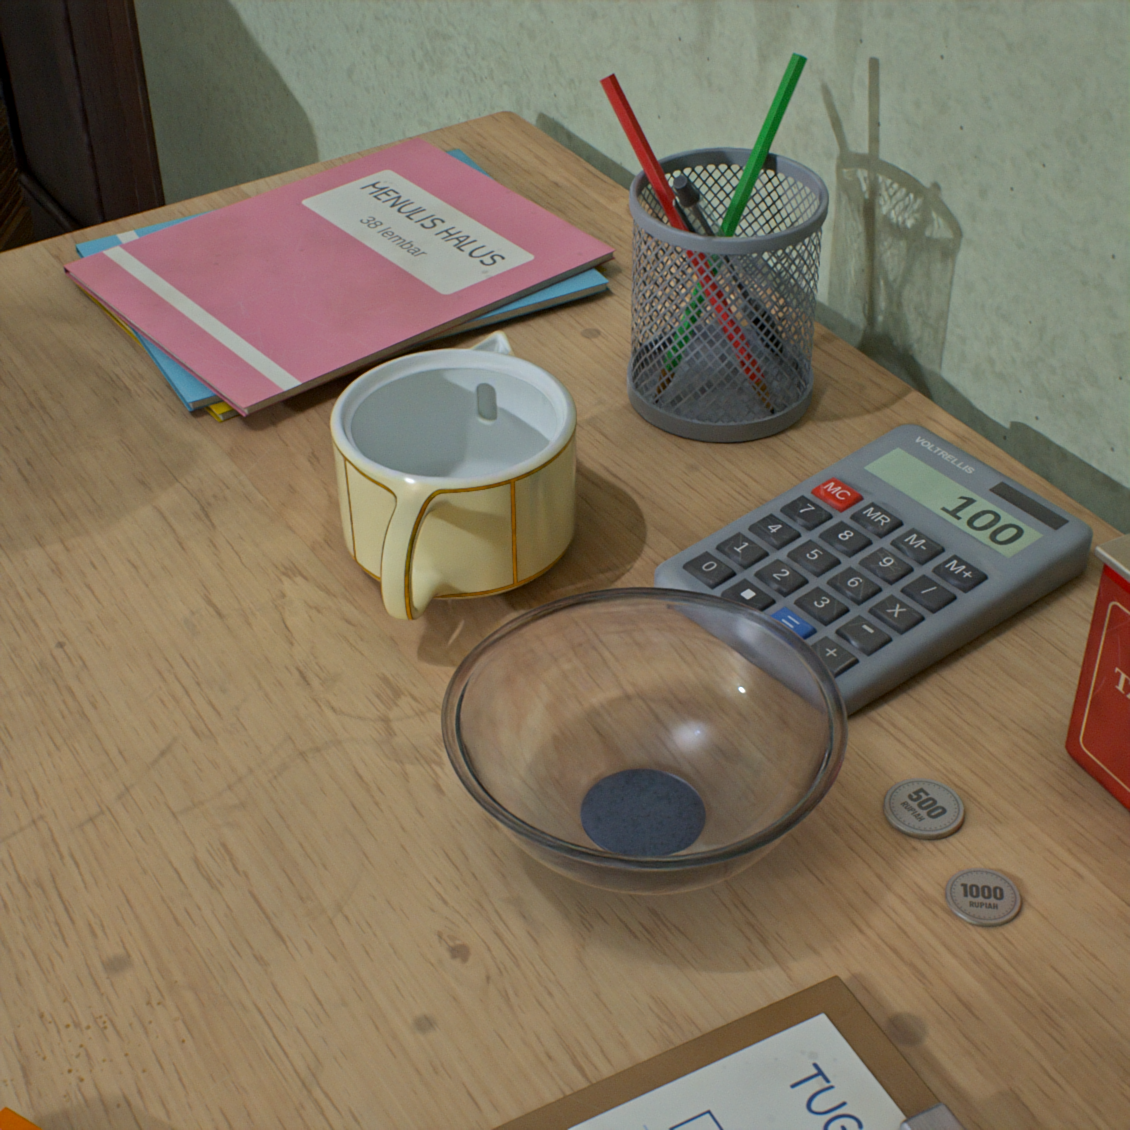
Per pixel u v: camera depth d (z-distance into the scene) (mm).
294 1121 549
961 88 784
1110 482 790
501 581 716
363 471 695
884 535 734
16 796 652
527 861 627
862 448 778
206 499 785
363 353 846
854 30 829
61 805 649
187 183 1659
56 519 775
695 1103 547
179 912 611
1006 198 784
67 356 872
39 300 911
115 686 696
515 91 1105
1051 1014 576
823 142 875
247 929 605
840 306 908
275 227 937
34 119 2002
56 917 610
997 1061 563
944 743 669
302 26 1332
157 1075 562
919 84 805
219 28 1467
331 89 1327
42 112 1967
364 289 890
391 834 637
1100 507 801
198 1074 562
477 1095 555
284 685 695
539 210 949
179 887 619
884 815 642
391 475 688
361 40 1258
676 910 610
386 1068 563
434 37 1168
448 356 753
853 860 626
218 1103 554
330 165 1019
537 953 596
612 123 1026
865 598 706
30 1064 565
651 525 769
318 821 642
